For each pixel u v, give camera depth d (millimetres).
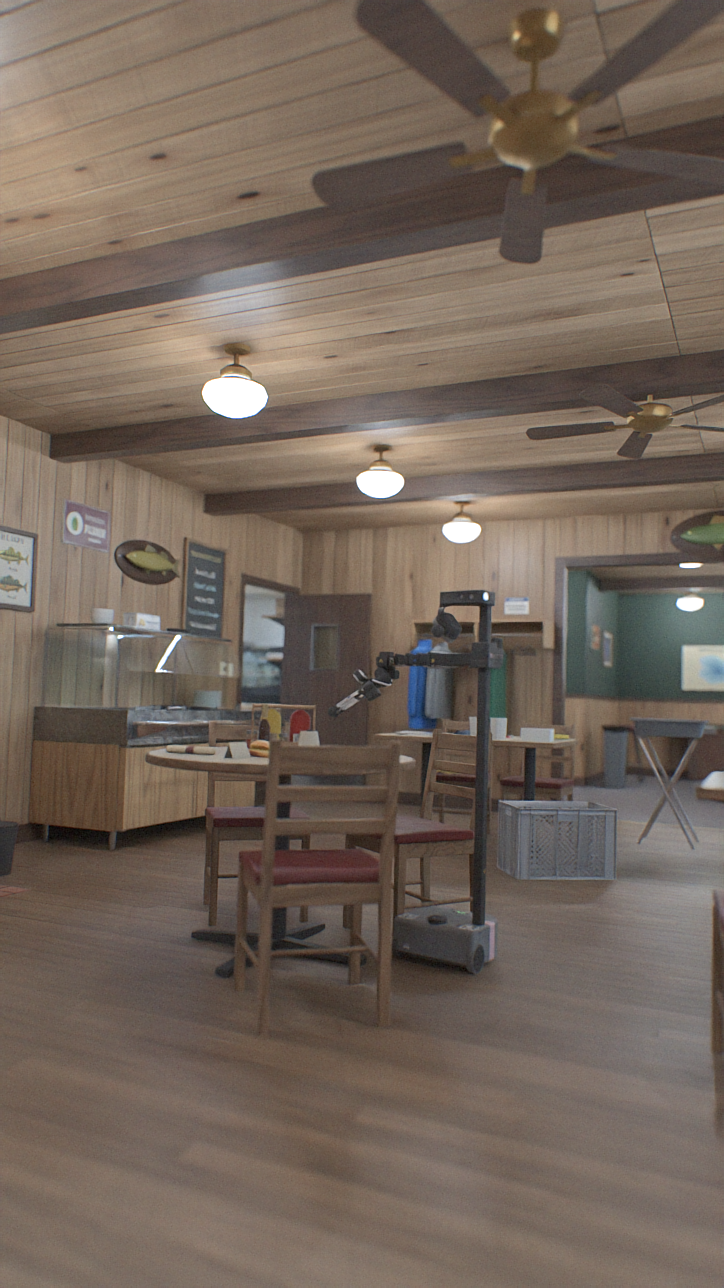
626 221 3148
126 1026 2633
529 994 3037
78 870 4913
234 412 4343
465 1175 1859
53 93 2566
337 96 2538
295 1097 2198
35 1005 2785
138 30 2309
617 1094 2271
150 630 6036
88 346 4431
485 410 4726
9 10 2257
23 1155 1886
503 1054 2508
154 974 3130
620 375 4428
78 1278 1495
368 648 8655
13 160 2892
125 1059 2396
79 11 2250
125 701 6678
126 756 5513
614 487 6292
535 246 2734
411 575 8683
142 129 2713
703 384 4262
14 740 5697
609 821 5129
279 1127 2042
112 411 5444
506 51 2343
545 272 3531
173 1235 1622
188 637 6405
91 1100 2149
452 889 4708
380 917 2732
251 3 2207
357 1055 2470
